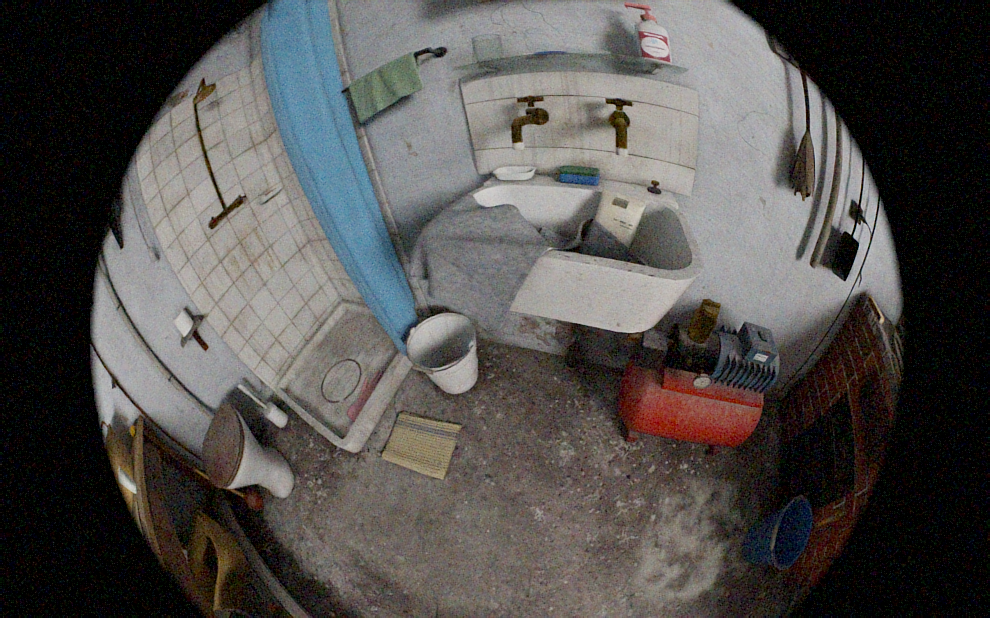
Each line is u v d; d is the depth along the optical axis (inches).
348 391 47.96
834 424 12.01
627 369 33.90
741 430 23.36
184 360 24.24
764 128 8.99
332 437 38.74
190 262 22.75
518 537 29.87
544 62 15.21
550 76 16.11
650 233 20.31
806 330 19.65
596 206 21.48
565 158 22.86
